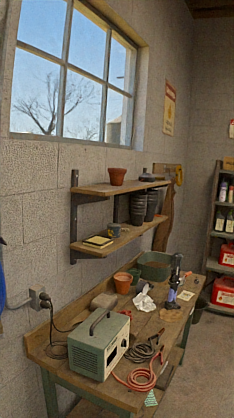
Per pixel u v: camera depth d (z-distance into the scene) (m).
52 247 1.145
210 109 2.883
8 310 0.939
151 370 0.925
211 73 2.790
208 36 2.706
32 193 0.989
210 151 2.972
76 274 1.349
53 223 1.128
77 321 1.285
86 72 1.301
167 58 2.086
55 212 1.130
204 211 3.126
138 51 1.766
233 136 2.796
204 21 2.683
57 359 0.994
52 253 1.150
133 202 1.586
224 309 2.806
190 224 3.234
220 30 2.625
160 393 1.543
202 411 1.562
